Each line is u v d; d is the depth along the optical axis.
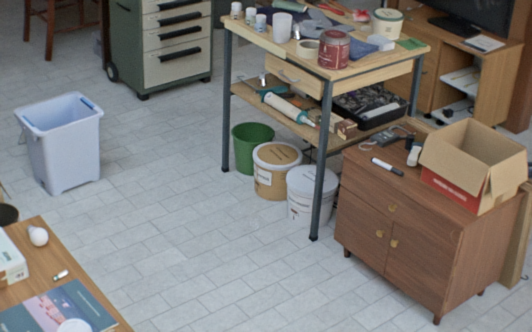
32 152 3.113
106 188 3.202
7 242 2.087
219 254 2.858
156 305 2.589
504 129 3.874
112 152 3.462
